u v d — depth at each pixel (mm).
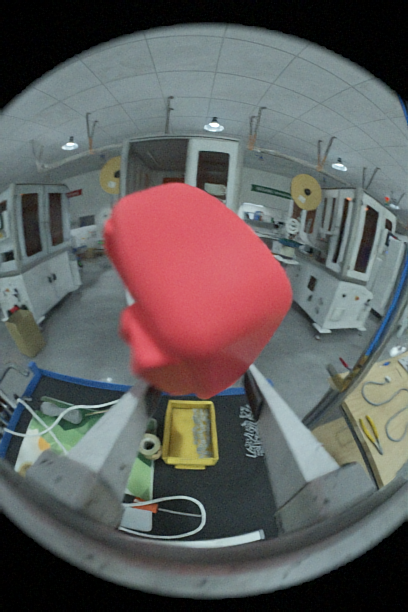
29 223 1224
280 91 734
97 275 3448
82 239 2530
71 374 1260
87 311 2187
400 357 579
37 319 1633
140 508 168
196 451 319
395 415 308
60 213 1790
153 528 142
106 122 1342
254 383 76
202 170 1075
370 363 309
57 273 2030
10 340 1359
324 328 2006
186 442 337
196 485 248
